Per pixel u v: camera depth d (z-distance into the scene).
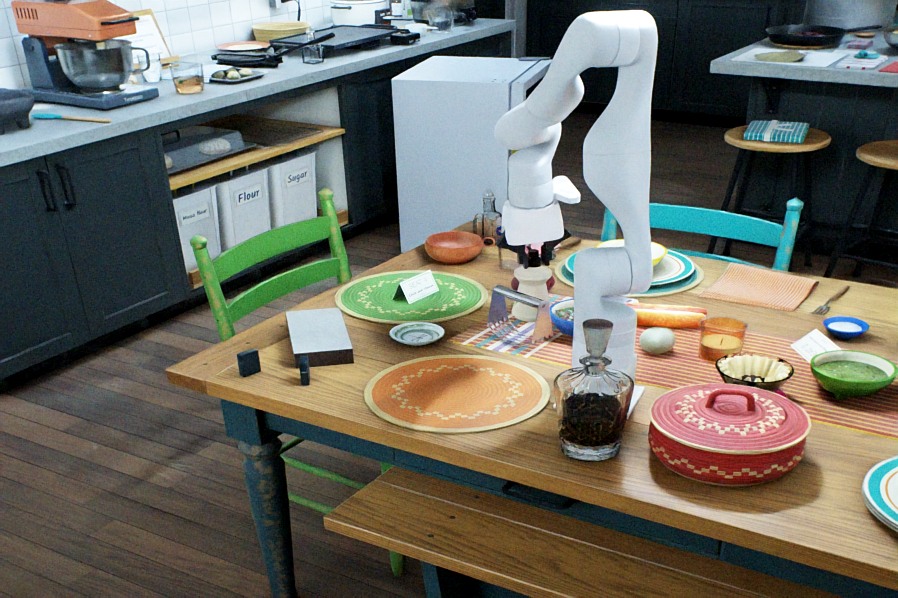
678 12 5.748
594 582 1.757
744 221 2.392
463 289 2.245
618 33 1.478
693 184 5.043
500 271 2.345
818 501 1.510
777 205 4.149
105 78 3.306
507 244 1.985
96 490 2.743
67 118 3.204
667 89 5.980
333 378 1.892
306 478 2.773
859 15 4.057
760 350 1.952
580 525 1.904
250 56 3.933
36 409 3.149
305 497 2.692
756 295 2.180
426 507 1.967
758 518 1.476
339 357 1.932
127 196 3.323
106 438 2.985
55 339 3.262
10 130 3.102
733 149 5.590
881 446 1.641
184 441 2.960
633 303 2.051
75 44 3.402
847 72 3.449
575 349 1.726
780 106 3.945
